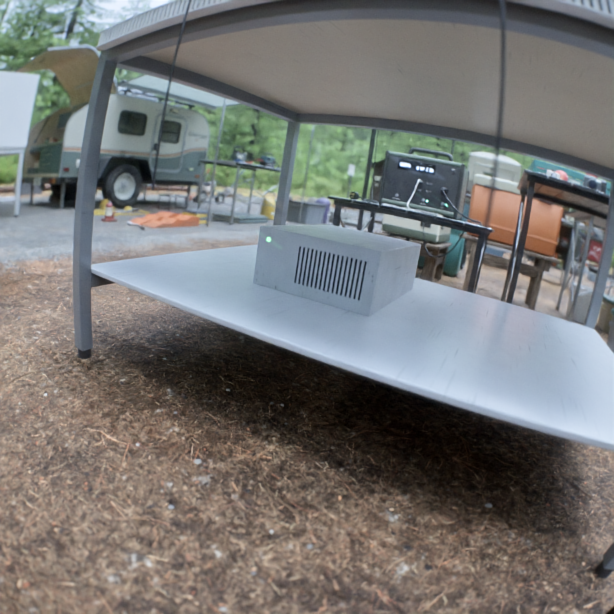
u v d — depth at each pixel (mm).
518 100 686
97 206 4876
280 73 898
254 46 702
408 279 1040
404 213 1513
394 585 412
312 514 546
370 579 423
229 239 3143
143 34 590
